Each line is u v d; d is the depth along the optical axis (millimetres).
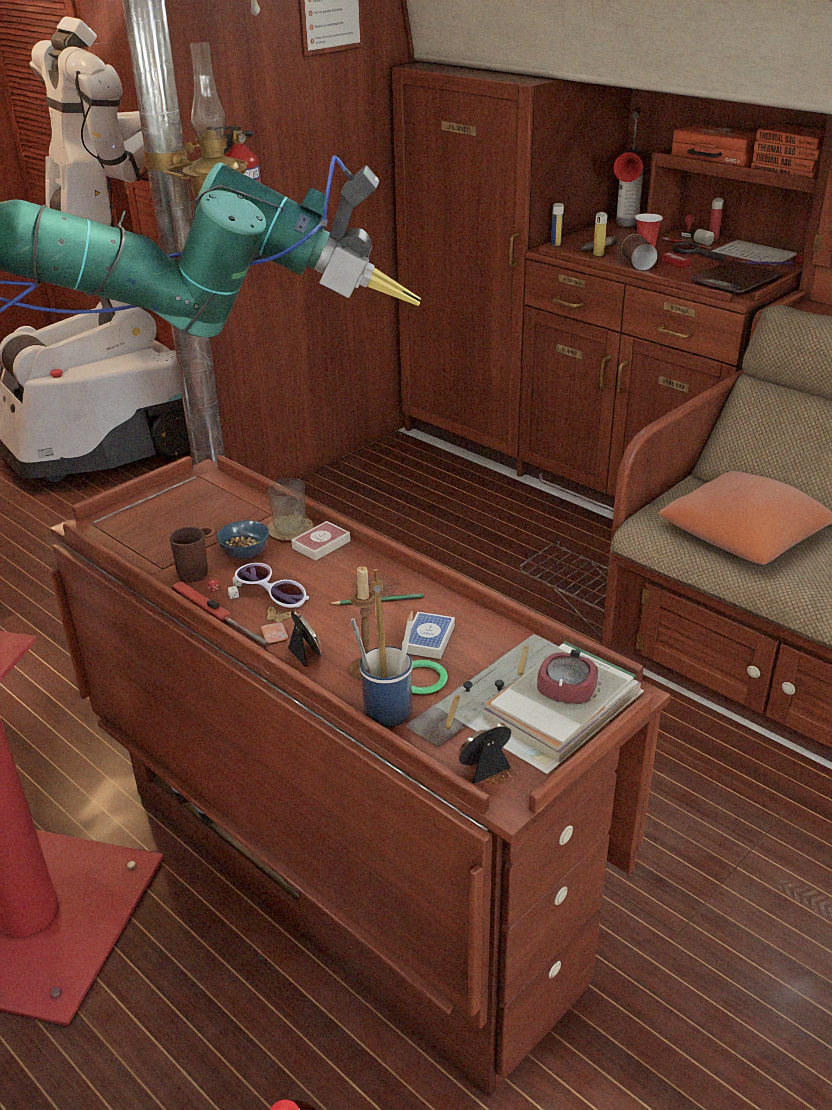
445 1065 1905
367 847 1641
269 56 3018
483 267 3414
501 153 3180
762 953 2087
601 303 3145
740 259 3154
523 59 3118
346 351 3680
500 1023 1738
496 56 3179
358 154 3392
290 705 1636
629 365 3168
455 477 3720
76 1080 1894
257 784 1829
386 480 3711
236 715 1773
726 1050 1919
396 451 3892
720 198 3255
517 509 3529
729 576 2474
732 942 2109
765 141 2984
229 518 2073
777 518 2440
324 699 1586
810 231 2888
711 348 2951
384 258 3649
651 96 3318
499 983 1687
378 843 1611
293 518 2059
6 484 3737
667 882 2235
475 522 3465
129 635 1950
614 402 3269
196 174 1945
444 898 1540
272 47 3014
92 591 1987
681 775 2495
